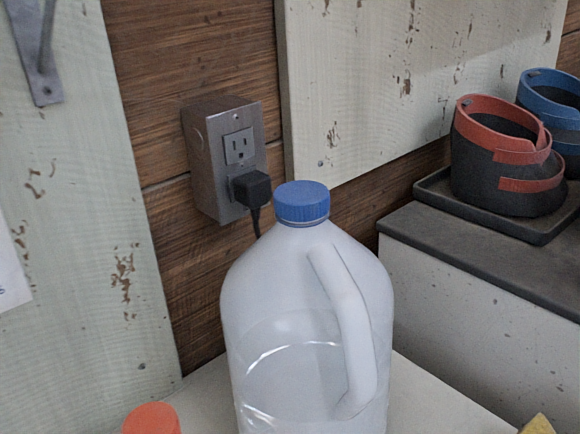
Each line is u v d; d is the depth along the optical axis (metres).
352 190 0.714
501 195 0.654
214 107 0.488
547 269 0.580
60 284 0.451
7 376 0.447
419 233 0.656
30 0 0.359
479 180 0.665
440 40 0.695
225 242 0.590
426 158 0.809
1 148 0.382
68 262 0.449
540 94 0.828
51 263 0.439
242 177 0.496
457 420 0.542
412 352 0.735
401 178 0.783
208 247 0.575
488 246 0.624
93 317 0.484
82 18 0.389
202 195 0.523
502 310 0.590
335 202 0.698
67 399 0.496
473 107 0.721
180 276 0.563
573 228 0.650
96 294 0.478
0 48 0.360
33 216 0.415
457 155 0.684
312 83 0.567
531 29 0.849
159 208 0.515
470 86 0.785
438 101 0.741
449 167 0.772
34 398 0.472
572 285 0.554
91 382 0.508
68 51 0.390
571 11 0.971
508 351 0.606
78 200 0.436
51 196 0.419
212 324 0.621
